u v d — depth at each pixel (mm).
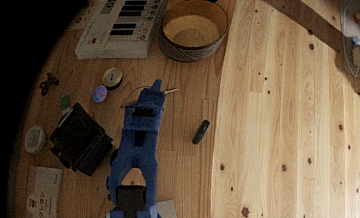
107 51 380
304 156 1504
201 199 538
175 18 468
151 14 415
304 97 1510
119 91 436
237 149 1313
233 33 1282
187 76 515
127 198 245
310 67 1536
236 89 1305
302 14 1515
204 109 539
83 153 309
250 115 1346
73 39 344
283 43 1443
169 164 503
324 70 1589
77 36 349
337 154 1619
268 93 1396
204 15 499
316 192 1540
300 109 1496
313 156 1534
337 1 1682
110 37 372
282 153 1437
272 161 1408
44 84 314
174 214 494
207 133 544
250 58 1339
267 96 1394
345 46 1684
